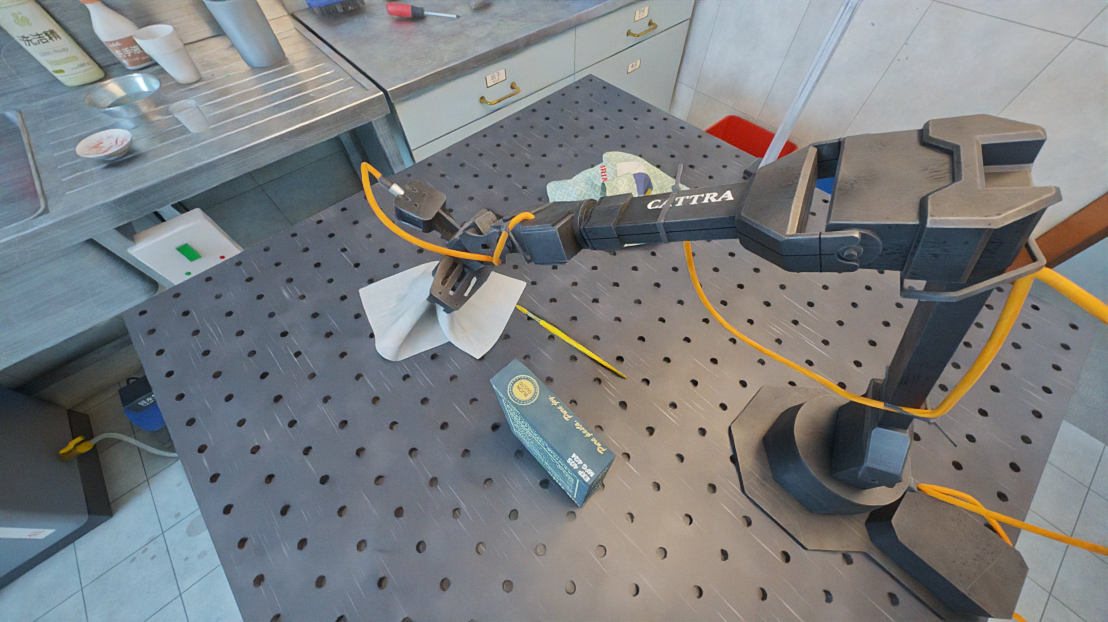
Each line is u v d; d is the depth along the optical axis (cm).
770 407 54.5
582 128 92.5
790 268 23.6
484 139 90.5
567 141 89.8
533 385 37.4
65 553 113.9
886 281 67.3
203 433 54.2
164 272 81.5
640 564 45.4
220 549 46.7
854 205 21.1
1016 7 92.2
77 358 129.3
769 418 53.6
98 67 90.1
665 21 137.3
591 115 95.4
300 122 81.1
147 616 105.8
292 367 59.4
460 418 54.9
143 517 118.6
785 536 46.9
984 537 42.1
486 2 113.2
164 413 55.8
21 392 120.8
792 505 47.8
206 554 113.2
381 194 80.5
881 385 37.5
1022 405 55.3
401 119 96.1
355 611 43.3
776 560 45.6
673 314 64.0
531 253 36.3
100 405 137.8
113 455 128.5
